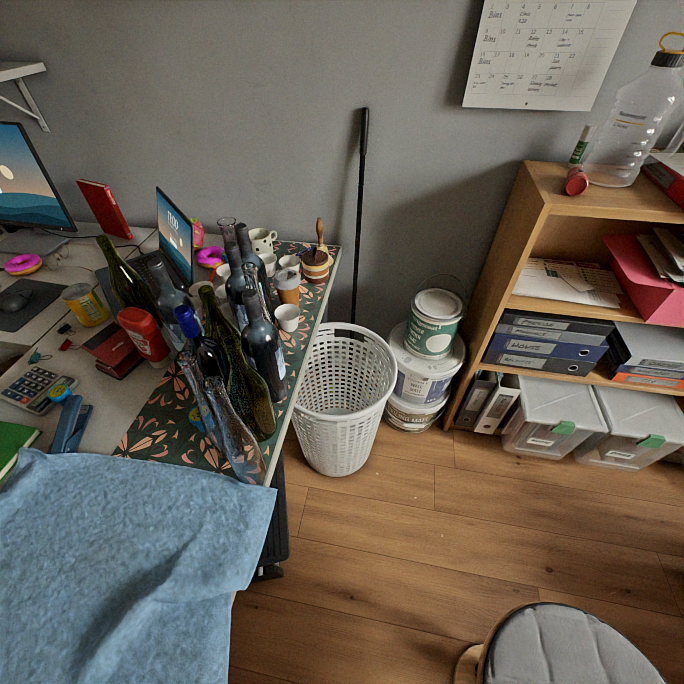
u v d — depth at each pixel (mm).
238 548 601
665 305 904
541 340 1105
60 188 1354
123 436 756
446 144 1003
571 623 691
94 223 1412
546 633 681
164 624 532
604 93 860
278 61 934
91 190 1212
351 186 1141
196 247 1235
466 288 1346
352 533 1285
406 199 1139
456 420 1457
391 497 1372
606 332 1043
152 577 570
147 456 723
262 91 991
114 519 636
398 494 1380
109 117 1123
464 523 1305
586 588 1164
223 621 535
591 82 823
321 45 893
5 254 1259
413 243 1249
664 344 1116
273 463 723
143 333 779
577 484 1401
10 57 1048
